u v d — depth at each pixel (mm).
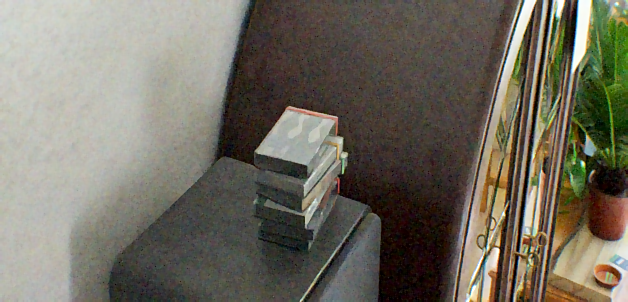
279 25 1267
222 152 1286
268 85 1255
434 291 1153
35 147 937
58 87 952
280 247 983
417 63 1171
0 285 932
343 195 1198
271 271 948
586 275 2638
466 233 1172
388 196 1167
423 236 1148
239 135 1272
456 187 1122
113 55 1028
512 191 1494
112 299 970
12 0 868
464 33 1162
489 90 1123
